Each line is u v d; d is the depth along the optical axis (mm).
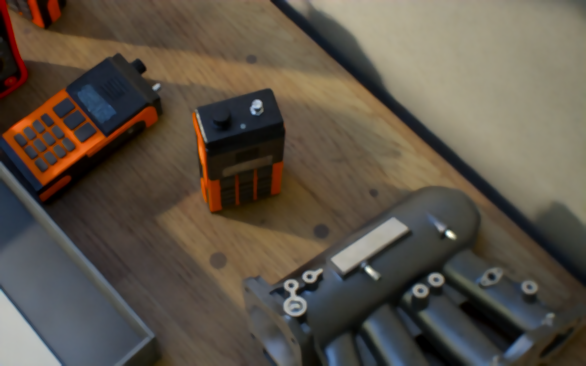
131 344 746
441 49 733
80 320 756
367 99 830
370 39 811
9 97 849
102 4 886
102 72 806
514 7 631
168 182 807
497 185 795
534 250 765
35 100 847
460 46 710
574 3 583
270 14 872
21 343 747
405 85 813
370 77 854
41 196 782
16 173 818
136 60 825
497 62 685
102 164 817
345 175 801
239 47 859
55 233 741
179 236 786
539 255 763
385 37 789
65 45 869
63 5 881
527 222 794
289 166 807
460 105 762
